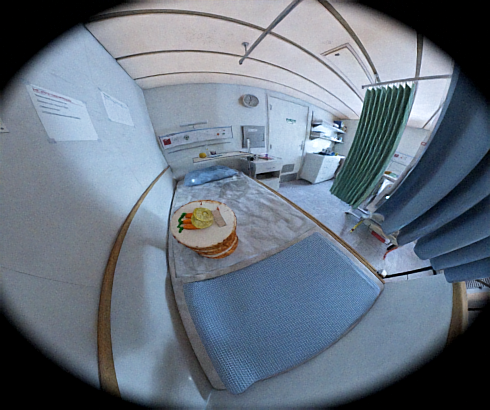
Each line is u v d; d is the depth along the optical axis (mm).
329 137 1542
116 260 147
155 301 156
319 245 379
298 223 535
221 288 268
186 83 441
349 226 1053
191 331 110
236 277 309
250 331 117
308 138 1566
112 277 104
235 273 326
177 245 454
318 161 1672
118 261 155
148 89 345
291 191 1926
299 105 989
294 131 1368
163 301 181
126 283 128
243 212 650
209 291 253
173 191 995
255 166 1171
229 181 1060
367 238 817
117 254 162
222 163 1373
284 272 307
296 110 1057
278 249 421
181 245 455
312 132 1481
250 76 445
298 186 2085
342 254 315
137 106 351
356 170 723
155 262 305
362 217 936
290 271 306
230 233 279
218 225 286
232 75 414
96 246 123
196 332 109
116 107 175
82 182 123
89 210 139
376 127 339
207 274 334
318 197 1698
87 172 139
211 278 313
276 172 1475
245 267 349
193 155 1158
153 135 724
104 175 212
